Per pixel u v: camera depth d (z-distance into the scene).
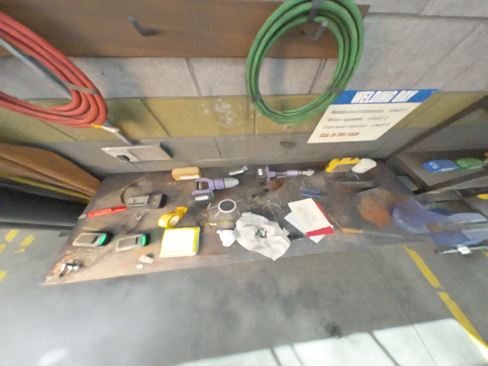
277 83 0.450
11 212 0.790
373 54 0.399
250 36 0.329
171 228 0.664
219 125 0.589
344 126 0.661
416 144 0.883
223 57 0.373
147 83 0.414
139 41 0.319
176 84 0.424
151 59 0.362
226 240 0.615
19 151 0.552
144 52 0.337
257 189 0.810
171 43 0.327
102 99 0.381
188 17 0.292
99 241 0.583
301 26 0.321
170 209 0.722
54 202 0.959
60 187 0.965
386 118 0.638
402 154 0.945
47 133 0.543
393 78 0.470
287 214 0.721
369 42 0.373
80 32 0.298
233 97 0.482
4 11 0.264
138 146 0.620
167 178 0.842
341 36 0.317
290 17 0.277
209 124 0.579
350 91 0.496
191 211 0.718
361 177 0.884
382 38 0.367
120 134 0.563
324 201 0.772
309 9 0.270
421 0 0.311
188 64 0.382
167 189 0.795
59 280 0.535
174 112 0.512
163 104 0.479
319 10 0.278
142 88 0.425
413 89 0.512
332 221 0.703
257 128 0.625
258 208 0.737
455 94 0.556
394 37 0.368
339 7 0.271
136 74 0.390
